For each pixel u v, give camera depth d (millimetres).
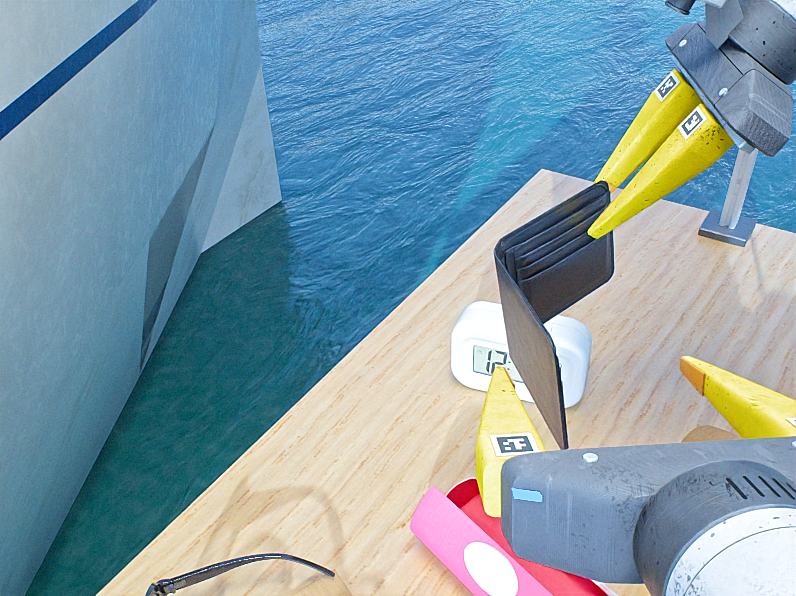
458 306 873
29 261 961
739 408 350
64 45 918
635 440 699
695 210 1025
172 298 2085
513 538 283
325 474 681
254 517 646
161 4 1274
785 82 462
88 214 1135
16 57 808
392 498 657
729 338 810
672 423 715
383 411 742
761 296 867
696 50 498
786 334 812
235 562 571
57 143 963
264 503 658
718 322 832
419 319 857
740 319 835
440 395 757
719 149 474
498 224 1016
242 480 679
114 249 1301
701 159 479
